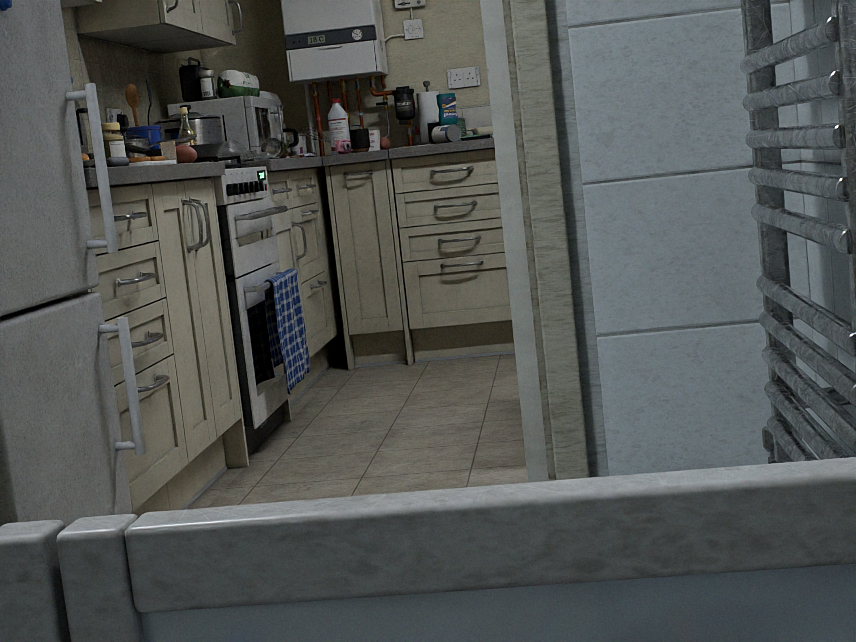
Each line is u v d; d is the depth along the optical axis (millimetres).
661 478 382
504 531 379
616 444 1697
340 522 383
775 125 1453
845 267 1423
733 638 383
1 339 2170
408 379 5060
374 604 393
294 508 393
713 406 1677
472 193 5288
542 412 1758
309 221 5156
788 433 1417
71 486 2407
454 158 5276
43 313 2356
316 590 387
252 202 4066
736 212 1641
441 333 5445
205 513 398
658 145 1639
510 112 1784
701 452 1687
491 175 5270
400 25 5799
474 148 5224
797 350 1262
